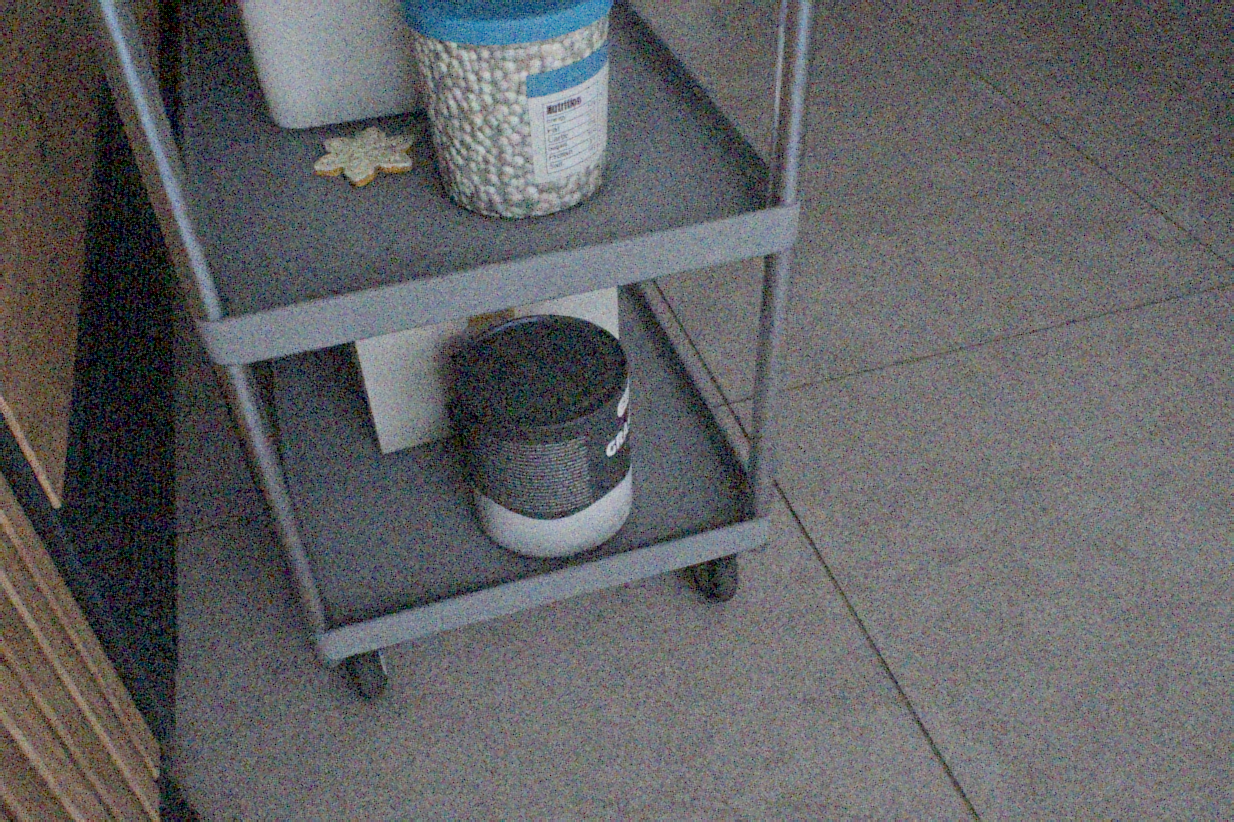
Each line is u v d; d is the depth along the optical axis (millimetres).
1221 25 2251
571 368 986
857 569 1212
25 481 744
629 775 1035
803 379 1457
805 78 750
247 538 1277
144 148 645
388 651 1151
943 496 1290
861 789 1016
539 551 1034
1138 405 1397
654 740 1062
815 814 1000
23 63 955
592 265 791
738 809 1006
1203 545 1221
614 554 1045
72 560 800
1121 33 2238
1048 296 1577
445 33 748
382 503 1106
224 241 843
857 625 1156
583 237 830
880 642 1138
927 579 1198
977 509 1273
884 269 1641
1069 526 1249
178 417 1442
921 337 1516
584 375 978
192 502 1324
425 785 1034
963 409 1403
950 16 2331
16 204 834
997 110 2006
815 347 1507
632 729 1072
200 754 1067
